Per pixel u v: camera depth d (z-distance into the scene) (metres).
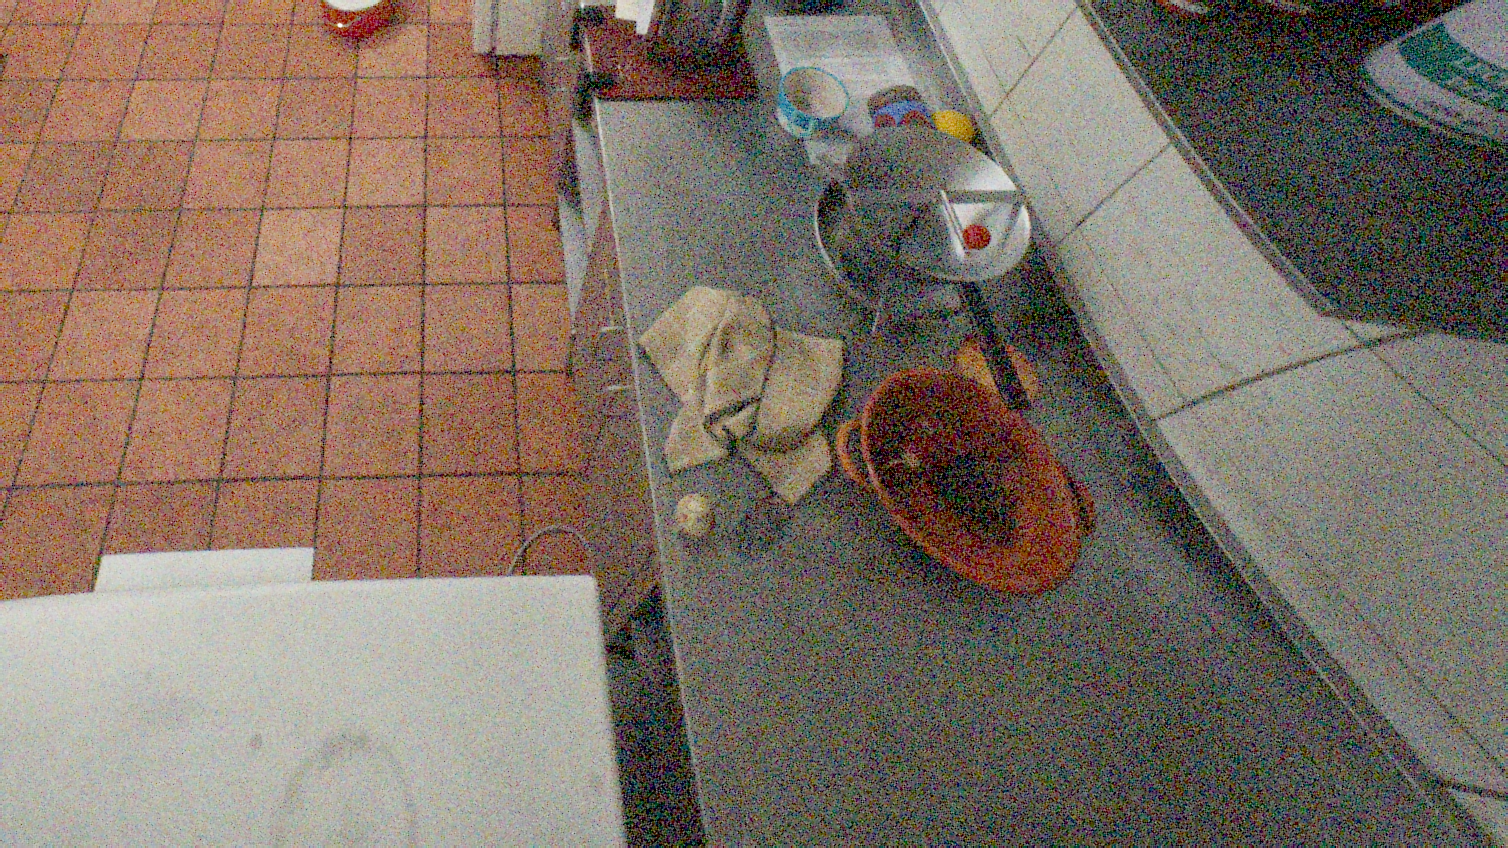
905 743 0.932
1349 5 0.783
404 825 0.901
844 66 1.495
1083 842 0.917
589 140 1.859
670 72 1.468
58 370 1.998
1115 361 1.100
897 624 0.986
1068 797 0.930
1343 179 0.670
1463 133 0.693
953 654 0.975
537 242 2.225
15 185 2.304
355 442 1.909
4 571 1.753
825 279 1.242
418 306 2.110
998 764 0.933
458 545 1.788
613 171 1.348
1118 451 1.086
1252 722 0.984
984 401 1.091
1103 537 1.054
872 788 0.912
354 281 2.148
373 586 1.018
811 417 1.101
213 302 2.108
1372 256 0.633
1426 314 0.611
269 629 0.989
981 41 1.352
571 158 2.025
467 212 2.276
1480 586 0.855
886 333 1.116
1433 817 0.917
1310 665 0.951
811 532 1.036
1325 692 0.949
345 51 2.620
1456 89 0.685
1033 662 0.980
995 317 1.212
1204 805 0.946
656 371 1.150
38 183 2.310
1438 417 0.842
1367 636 0.928
